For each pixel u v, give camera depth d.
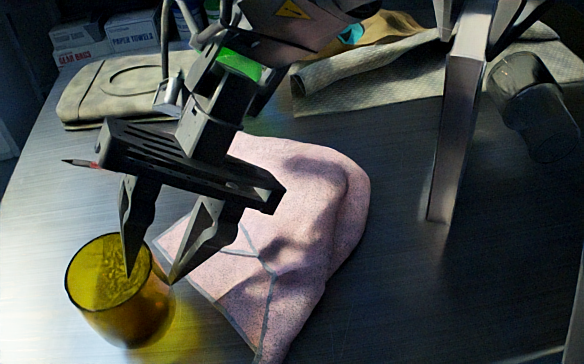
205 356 0.385
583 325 0.317
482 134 0.544
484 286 0.405
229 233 0.368
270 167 0.484
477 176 0.498
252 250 0.432
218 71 0.339
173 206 0.510
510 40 0.345
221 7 0.270
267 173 0.407
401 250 0.442
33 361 0.388
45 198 0.540
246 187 0.396
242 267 0.442
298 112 0.597
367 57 0.600
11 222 0.517
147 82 0.639
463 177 0.499
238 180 0.348
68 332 0.409
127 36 2.044
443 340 0.374
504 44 0.347
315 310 0.408
